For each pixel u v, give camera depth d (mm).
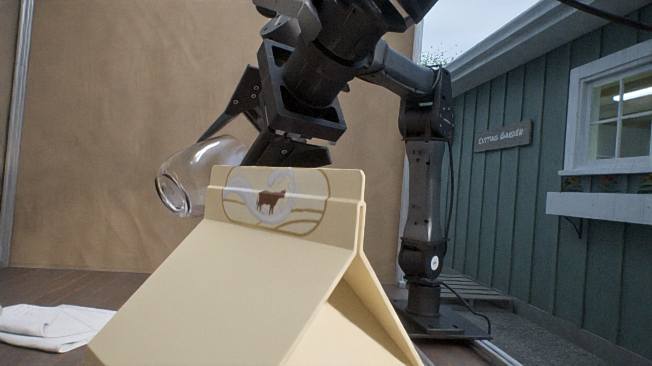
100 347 117
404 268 784
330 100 381
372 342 112
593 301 2822
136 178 1098
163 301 119
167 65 1108
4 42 999
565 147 3171
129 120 1094
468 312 3563
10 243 1041
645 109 5599
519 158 3811
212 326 100
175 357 98
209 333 99
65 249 1070
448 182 5293
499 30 3479
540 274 3386
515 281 3714
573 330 2960
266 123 372
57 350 572
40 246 1061
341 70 344
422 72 715
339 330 105
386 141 1202
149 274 1079
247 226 127
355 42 326
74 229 1073
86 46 1081
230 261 118
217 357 92
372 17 304
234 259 118
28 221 1056
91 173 1078
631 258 2557
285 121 353
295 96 370
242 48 1142
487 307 3723
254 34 1148
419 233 759
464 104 5015
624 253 2610
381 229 1197
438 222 774
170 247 1105
